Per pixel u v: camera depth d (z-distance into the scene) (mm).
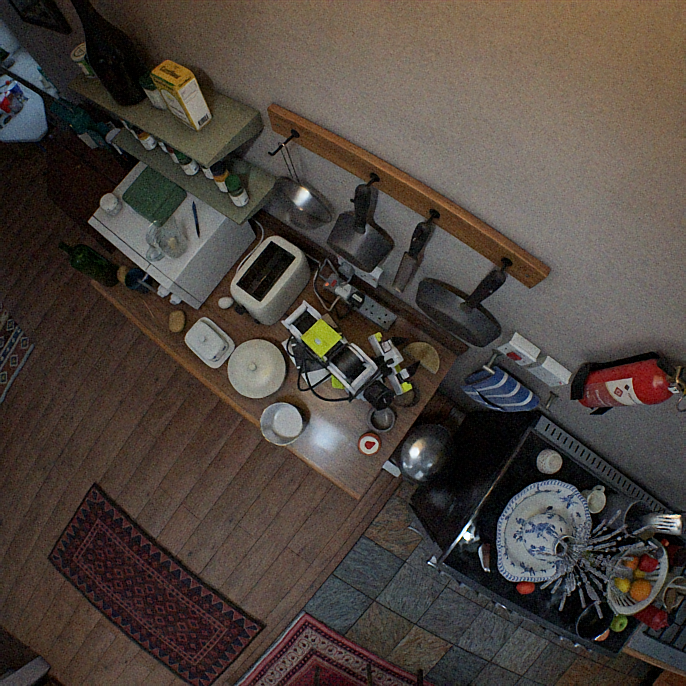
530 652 1804
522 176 474
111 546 1979
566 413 1133
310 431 1269
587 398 713
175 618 1881
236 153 1020
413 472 1515
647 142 303
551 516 1031
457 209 624
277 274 1264
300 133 692
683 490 953
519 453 1221
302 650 1846
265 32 505
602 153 356
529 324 821
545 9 258
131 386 2209
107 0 608
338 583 1951
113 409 2178
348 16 400
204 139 728
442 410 2164
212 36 579
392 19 371
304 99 619
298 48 504
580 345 740
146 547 1985
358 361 833
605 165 366
